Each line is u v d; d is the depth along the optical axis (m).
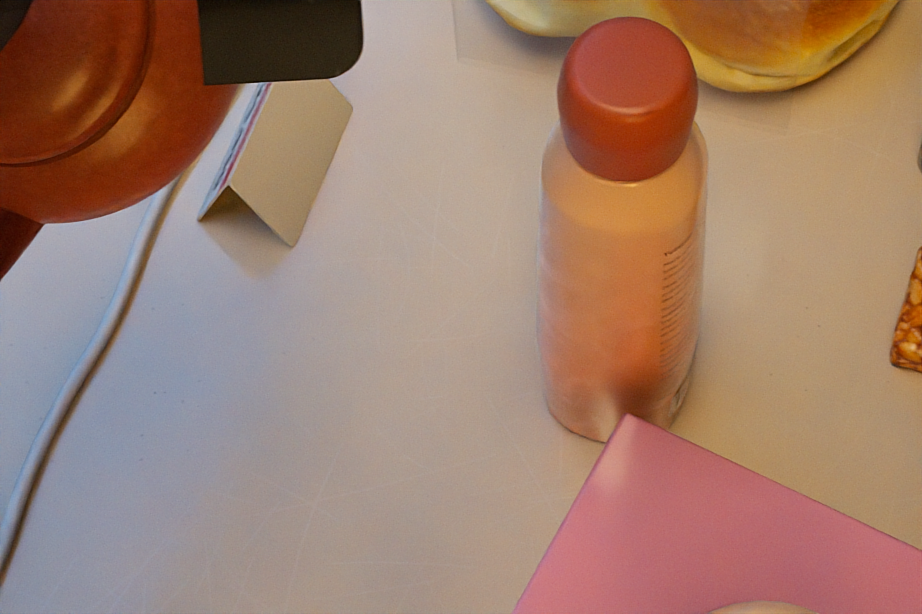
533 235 0.678
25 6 0.330
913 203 0.676
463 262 0.675
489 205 0.684
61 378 0.662
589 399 0.609
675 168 0.509
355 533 0.632
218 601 0.624
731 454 0.637
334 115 0.696
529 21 0.685
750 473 0.581
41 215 0.435
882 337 0.654
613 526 0.575
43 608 0.626
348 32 0.352
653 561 0.570
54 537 0.636
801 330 0.656
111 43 0.409
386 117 0.703
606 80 0.484
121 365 0.663
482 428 0.646
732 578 0.566
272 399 0.655
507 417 0.647
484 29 0.718
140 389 0.659
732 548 0.570
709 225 0.676
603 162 0.497
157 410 0.655
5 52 0.407
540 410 0.648
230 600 0.624
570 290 0.553
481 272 0.673
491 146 0.695
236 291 0.674
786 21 0.662
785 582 0.565
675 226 0.519
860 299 0.660
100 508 0.640
